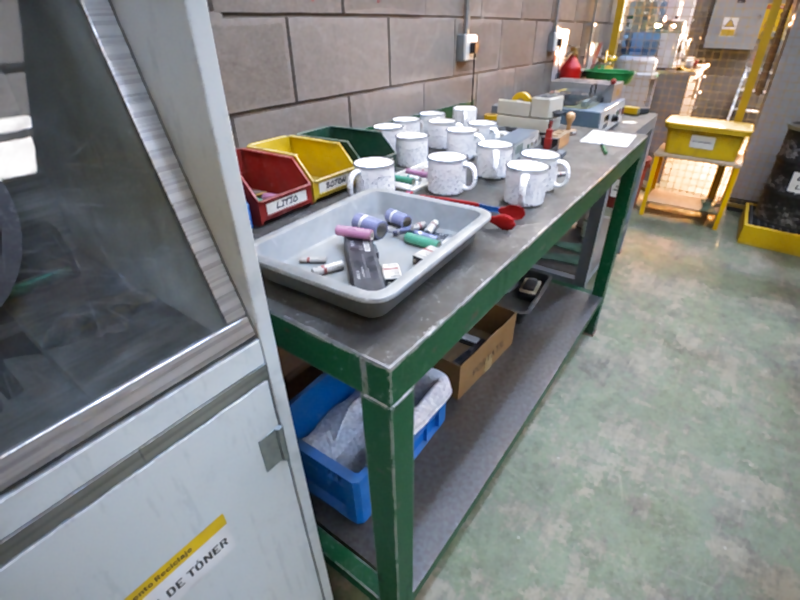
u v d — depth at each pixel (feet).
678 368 5.676
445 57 5.151
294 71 3.529
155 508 1.402
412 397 1.824
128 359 1.645
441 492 3.505
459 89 5.630
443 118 4.432
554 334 5.269
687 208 9.659
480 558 3.683
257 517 1.862
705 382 5.439
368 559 3.060
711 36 19.083
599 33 9.623
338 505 3.365
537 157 3.309
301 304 1.958
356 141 3.751
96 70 1.424
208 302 1.691
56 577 1.183
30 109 1.996
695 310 6.822
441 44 5.009
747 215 9.107
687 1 16.226
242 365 1.527
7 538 1.046
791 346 6.004
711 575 3.487
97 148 1.700
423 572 2.978
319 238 2.463
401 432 1.844
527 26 6.635
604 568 3.578
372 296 1.697
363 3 3.874
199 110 1.166
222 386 1.481
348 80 4.028
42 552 1.130
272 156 2.992
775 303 6.953
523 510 4.050
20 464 1.038
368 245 2.287
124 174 1.648
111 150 1.626
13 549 1.064
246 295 1.472
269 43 3.260
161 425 1.328
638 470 4.381
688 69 11.179
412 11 4.429
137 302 1.906
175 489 1.447
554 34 7.332
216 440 1.533
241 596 1.943
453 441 3.939
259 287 1.481
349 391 4.306
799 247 8.290
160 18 1.092
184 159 1.326
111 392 1.200
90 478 1.186
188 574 1.618
